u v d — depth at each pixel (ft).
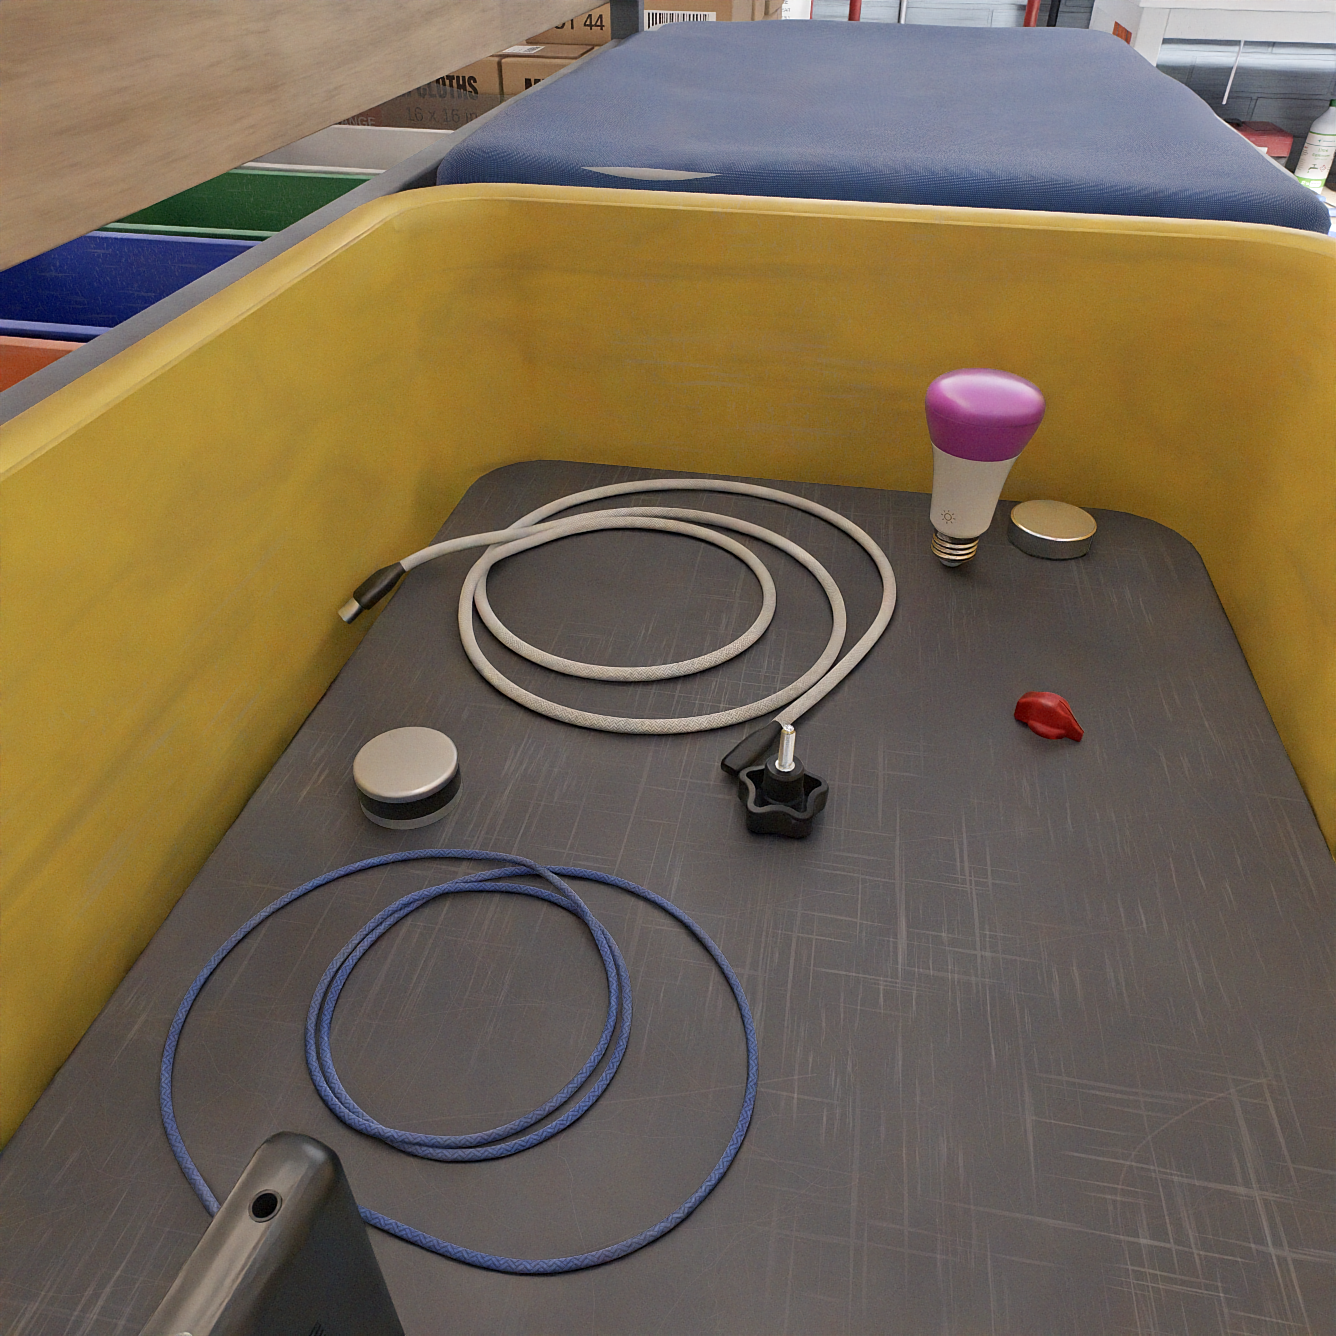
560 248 2.189
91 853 1.337
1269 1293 0.972
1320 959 1.272
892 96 3.281
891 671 1.724
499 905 1.328
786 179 2.245
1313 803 1.702
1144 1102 1.122
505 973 1.246
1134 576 1.964
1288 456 1.982
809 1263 0.989
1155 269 2.012
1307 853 1.410
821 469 2.366
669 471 2.291
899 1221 1.021
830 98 3.245
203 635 1.536
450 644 1.773
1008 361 2.158
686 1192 1.041
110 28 1.627
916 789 1.502
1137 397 2.154
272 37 2.061
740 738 1.587
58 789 1.272
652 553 2.015
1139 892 1.353
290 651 1.783
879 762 1.547
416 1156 1.068
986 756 1.560
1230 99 10.245
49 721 1.249
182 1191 1.038
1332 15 6.011
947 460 1.812
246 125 2.009
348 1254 0.658
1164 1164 1.068
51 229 1.555
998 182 2.191
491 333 2.307
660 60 3.498
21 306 3.775
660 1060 1.157
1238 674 1.725
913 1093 1.128
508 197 2.153
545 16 3.703
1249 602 2.053
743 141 2.567
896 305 2.134
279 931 1.292
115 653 1.353
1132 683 1.703
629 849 1.405
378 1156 1.068
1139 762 1.552
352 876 1.364
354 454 1.955
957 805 1.477
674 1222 1.009
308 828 1.431
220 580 1.568
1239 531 2.136
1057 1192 1.044
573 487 2.228
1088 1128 1.098
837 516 2.091
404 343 2.131
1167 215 2.125
